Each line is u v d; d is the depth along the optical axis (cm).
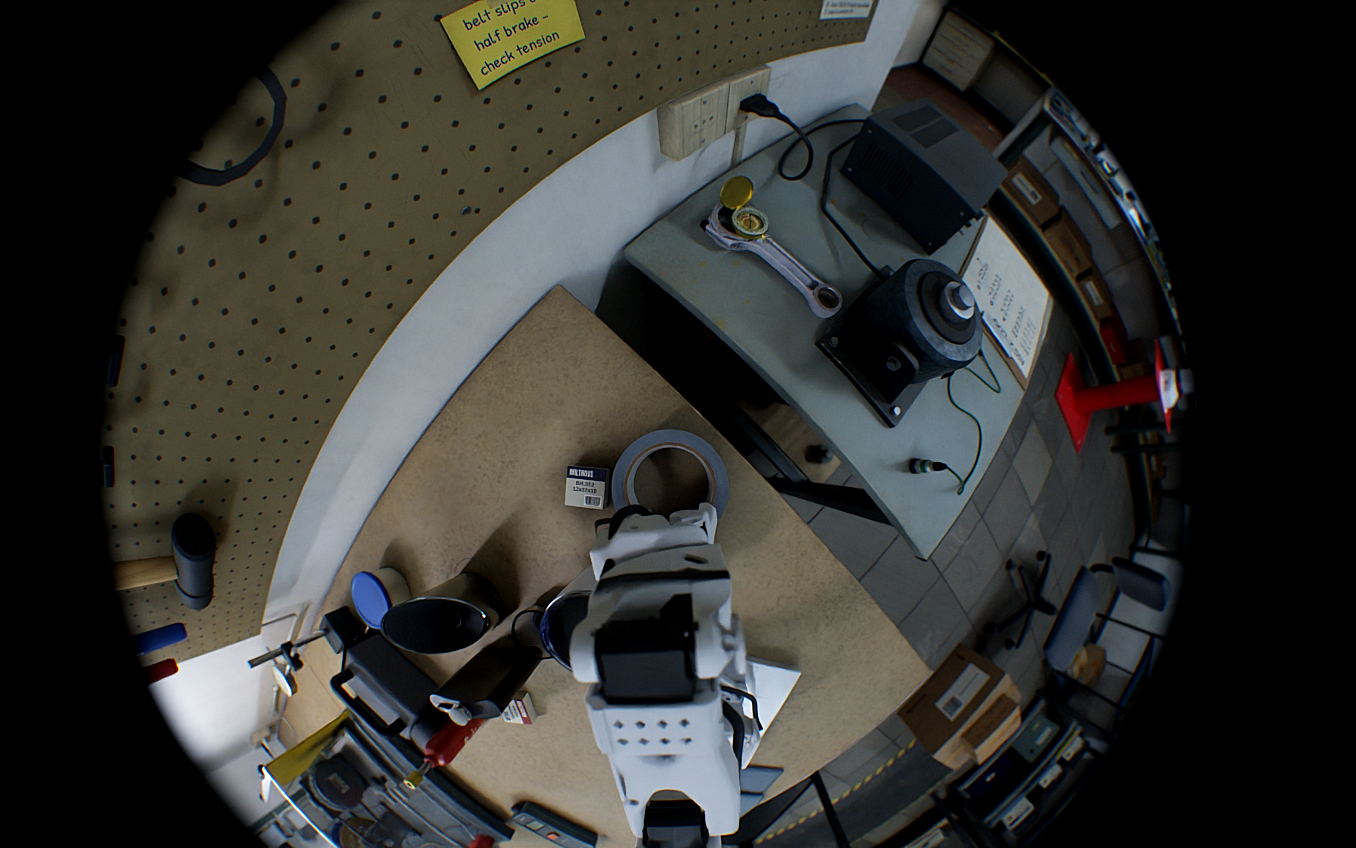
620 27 11.9
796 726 34.4
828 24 15.8
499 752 38.0
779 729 34.6
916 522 37.7
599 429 37.8
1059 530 99.0
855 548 113.5
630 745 10.4
